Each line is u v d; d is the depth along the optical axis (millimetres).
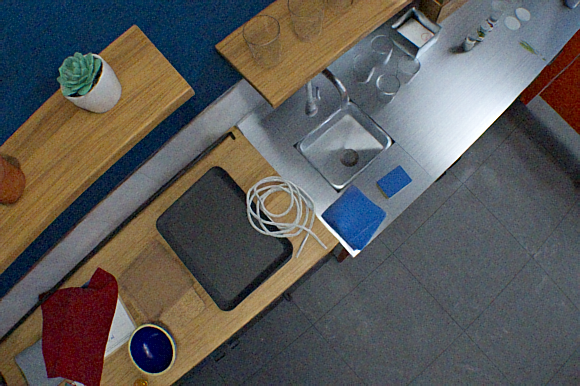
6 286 854
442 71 1178
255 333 1888
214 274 967
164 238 998
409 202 1075
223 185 1032
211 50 785
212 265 974
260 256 967
